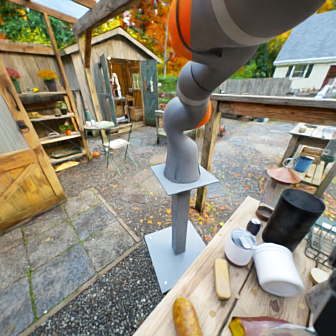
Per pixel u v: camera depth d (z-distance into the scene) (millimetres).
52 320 981
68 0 1936
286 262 373
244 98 1005
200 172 912
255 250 433
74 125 2795
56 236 1516
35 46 2136
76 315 1004
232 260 442
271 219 484
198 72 447
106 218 1714
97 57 3677
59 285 1147
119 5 1499
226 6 170
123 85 6259
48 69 2340
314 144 1732
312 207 444
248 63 25087
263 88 6119
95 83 3848
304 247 507
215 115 1201
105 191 2153
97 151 3429
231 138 4166
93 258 1322
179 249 1299
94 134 4276
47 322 977
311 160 2017
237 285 413
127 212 1801
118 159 3052
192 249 1379
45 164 1646
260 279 380
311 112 819
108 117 4394
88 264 1279
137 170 2663
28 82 2241
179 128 729
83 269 1244
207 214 1763
